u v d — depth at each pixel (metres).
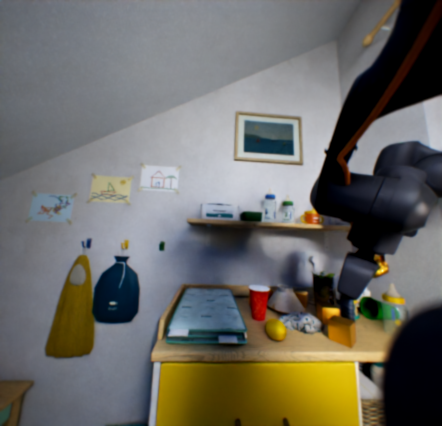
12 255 0.857
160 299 0.873
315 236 0.978
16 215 0.887
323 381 0.444
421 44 0.157
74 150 0.959
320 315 0.635
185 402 0.416
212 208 0.815
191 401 0.418
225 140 1.031
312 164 1.046
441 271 0.599
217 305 0.632
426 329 0.055
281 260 0.944
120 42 0.639
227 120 1.052
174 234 0.927
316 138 1.075
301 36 1.028
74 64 0.631
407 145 0.467
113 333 0.835
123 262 0.851
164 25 0.658
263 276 0.925
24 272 0.850
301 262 0.950
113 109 0.860
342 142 0.276
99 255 0.885
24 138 0.777
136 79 0.785
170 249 0.913
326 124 1.095
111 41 0.624
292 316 0.597
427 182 0.400
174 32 0.694
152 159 0.982
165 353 0.428
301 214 0.993
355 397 0.444
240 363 0.440
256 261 0.934
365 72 0.227
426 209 0.258
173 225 0.934
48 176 0.928
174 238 0.923
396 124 0.774
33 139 0.800
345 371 0.452
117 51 0.659
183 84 0.928
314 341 0.503
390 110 0.218
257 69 1.092
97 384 0.799
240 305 0.757
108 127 0.939
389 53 0.191
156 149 0.993
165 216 0.938
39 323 0.821
